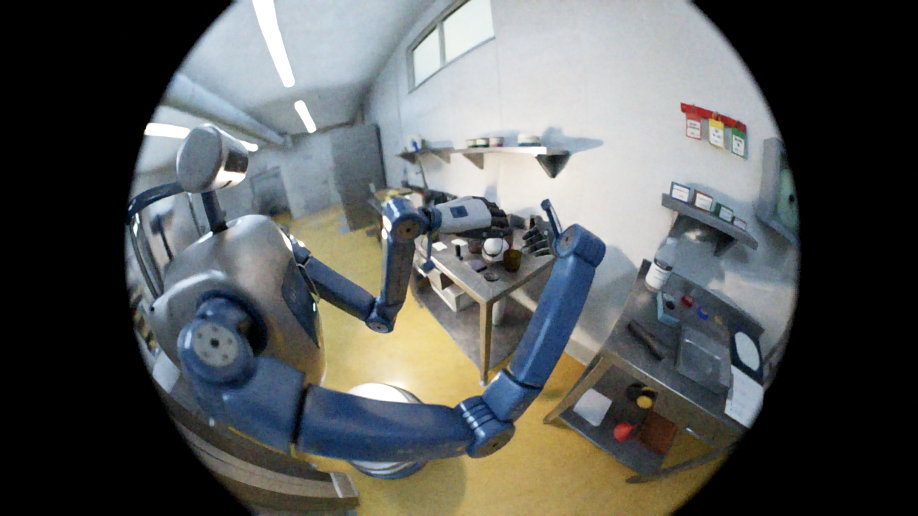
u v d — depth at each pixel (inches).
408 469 21.51
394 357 52.40
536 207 45.85
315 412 5.44
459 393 42.29
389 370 48.23
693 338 11.45
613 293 34.47
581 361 45.21
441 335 60.10
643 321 17.37
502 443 10.19
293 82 64.22
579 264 12.53
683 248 19.70
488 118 46.90
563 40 21.06
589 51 18.97
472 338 48.97
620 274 32.20
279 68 40.74
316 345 12.89
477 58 39.28
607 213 31.39
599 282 37.02
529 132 39.05
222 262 5.55
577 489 14.93
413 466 22.25
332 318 65.87
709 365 7.67
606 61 17.90
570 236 13.69
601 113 24.45
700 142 11.69
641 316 18.13
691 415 5.89
